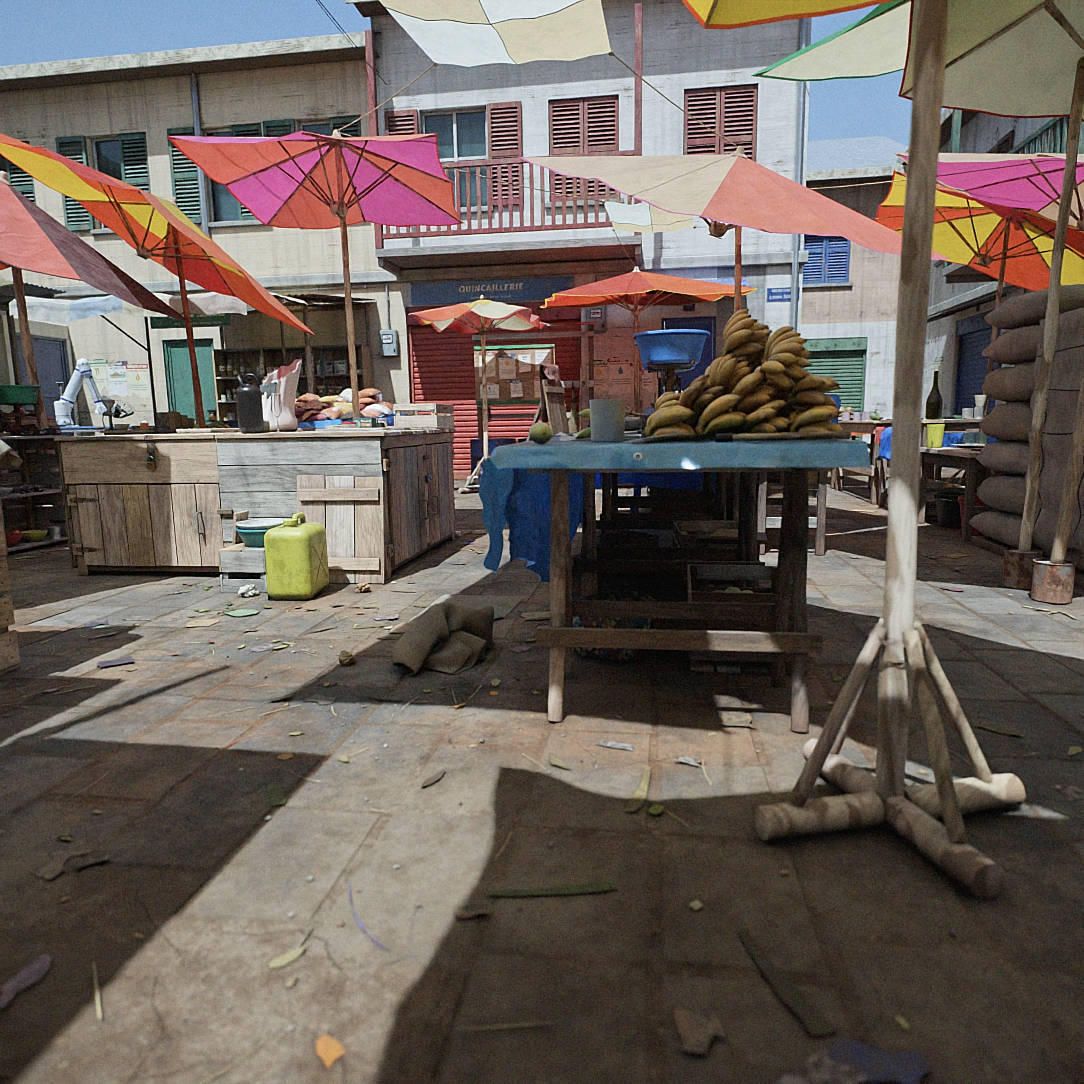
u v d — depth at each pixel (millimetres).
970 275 10534
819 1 2005
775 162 9394
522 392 9353
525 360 9285
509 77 9680
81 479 4074
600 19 3428
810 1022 1008
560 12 3277
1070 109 3253
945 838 1328
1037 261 6833
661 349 3065
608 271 9830
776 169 9405
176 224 5222
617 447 1832
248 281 6331
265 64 9995
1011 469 4189
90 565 4174
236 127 10308
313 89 10053
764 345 2194
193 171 10459
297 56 9793
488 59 3769
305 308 8548
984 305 11476
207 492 3982
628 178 4402
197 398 6298
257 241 10487
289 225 5659
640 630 1988
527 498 2523
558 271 9907
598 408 2088
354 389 5238
